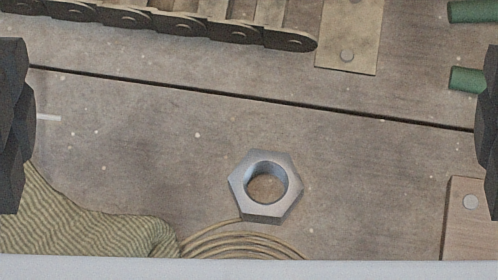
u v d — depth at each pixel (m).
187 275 0.085
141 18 0.465
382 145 0.473
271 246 0.456
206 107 0.480
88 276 0.084
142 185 0.468
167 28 0.471
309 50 0.469
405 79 0.484
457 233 0.447
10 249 0.452
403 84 0.483
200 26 0.463
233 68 0.486
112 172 0.470
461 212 0.450
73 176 0.470
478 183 0.454
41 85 0.485
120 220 0.441
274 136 0.475
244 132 0.476
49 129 0.477
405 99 0.481
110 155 0.473
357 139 0.474
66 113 0.480
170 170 0.470
